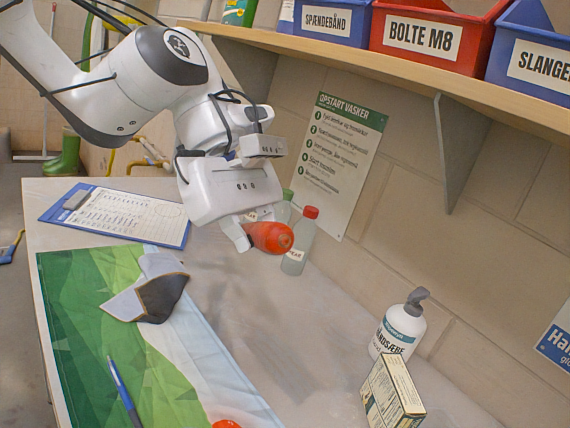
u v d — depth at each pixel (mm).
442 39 355
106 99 375
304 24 520
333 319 665
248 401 446
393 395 420
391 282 698
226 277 694
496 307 537
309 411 458
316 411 460
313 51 490
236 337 553
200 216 381
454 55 351
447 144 460
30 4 324
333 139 792
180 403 413
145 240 716
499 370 530
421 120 629
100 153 2545
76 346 438
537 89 293
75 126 396
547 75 280
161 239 736
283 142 473
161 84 367
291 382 498
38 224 656
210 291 640
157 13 1601
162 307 531
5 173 2536
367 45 457
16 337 1321
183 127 444
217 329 557
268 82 946
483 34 321
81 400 371
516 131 501
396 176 678
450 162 493
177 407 407
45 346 420
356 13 436
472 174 562
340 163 780
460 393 555
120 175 2119
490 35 331
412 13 372
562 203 455
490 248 544
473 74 345
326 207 819
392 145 681
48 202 740
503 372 525
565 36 252
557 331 458
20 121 2893
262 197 486
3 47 317
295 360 542
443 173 503
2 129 2624
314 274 797
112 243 681
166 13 1513
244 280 702
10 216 2065
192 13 1309
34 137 3041
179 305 580
